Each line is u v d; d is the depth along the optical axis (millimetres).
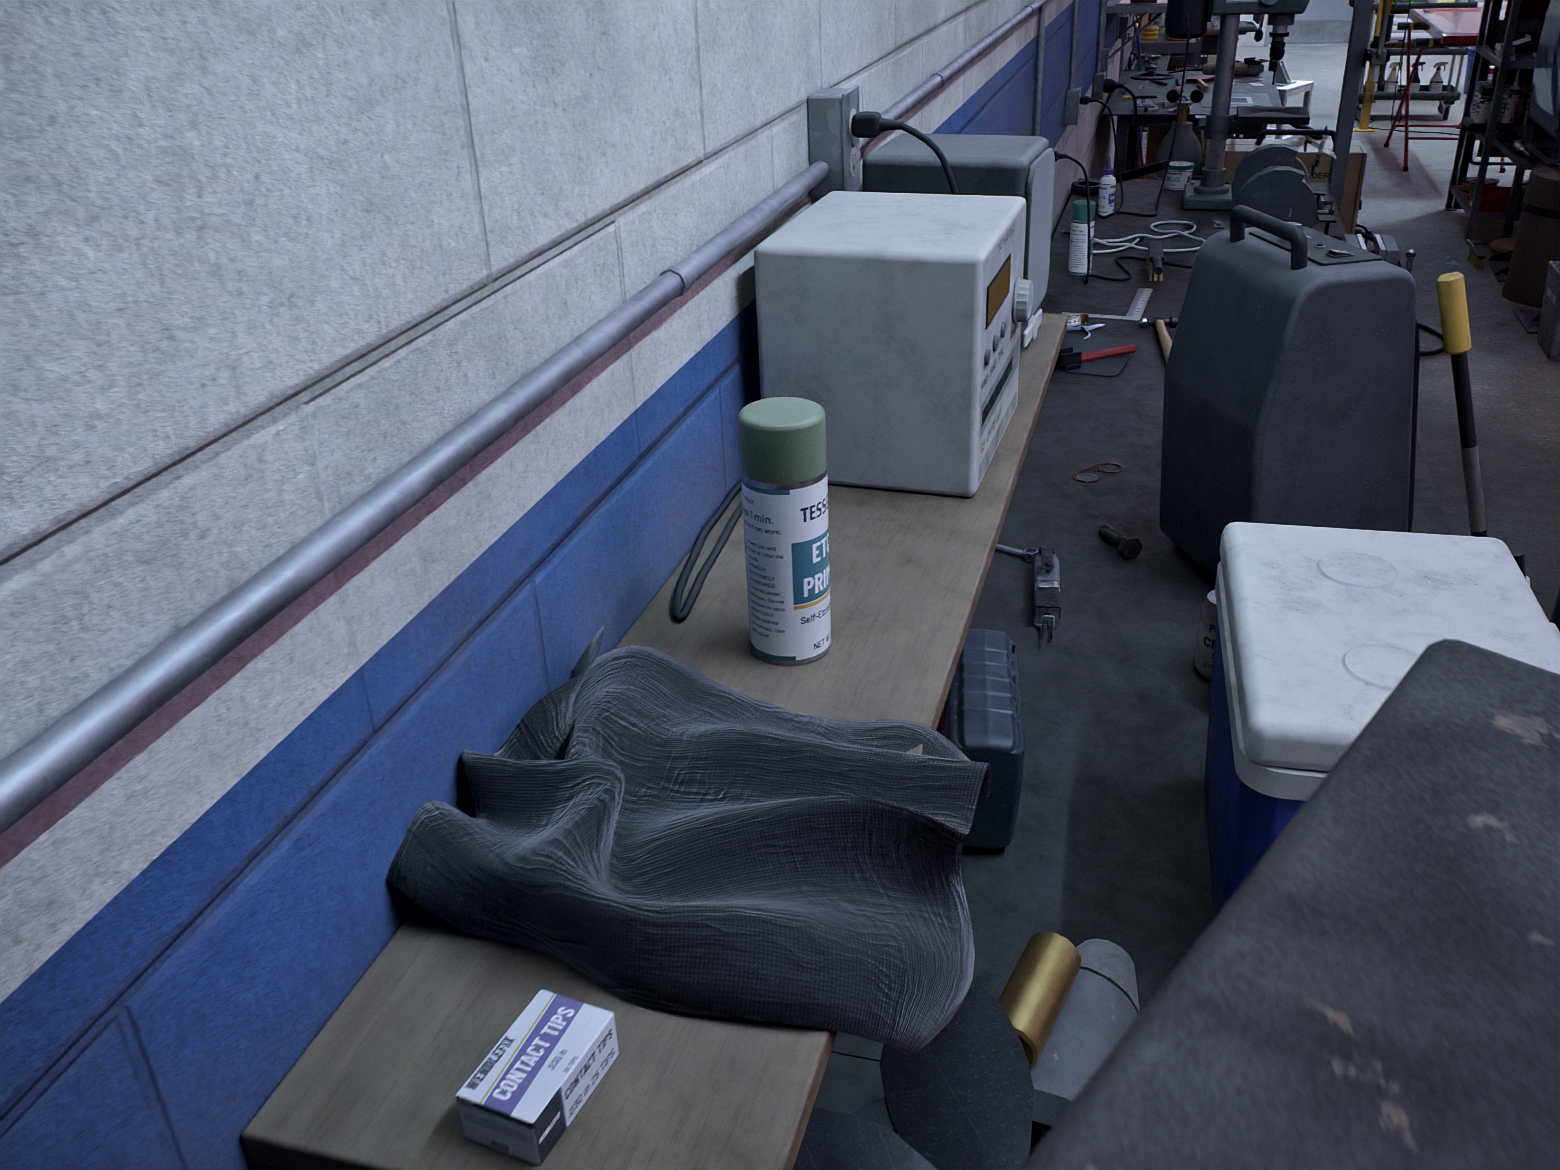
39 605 512
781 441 951
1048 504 2423
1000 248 1277
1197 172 5420
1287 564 1432
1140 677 1894
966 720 1528
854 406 1295
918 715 970
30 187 489
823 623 1036
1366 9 4492
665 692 964
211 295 587
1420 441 4726
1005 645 1694
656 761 888
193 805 608
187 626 579
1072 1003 1208
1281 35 4232
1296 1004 194
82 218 514
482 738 873
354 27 667
